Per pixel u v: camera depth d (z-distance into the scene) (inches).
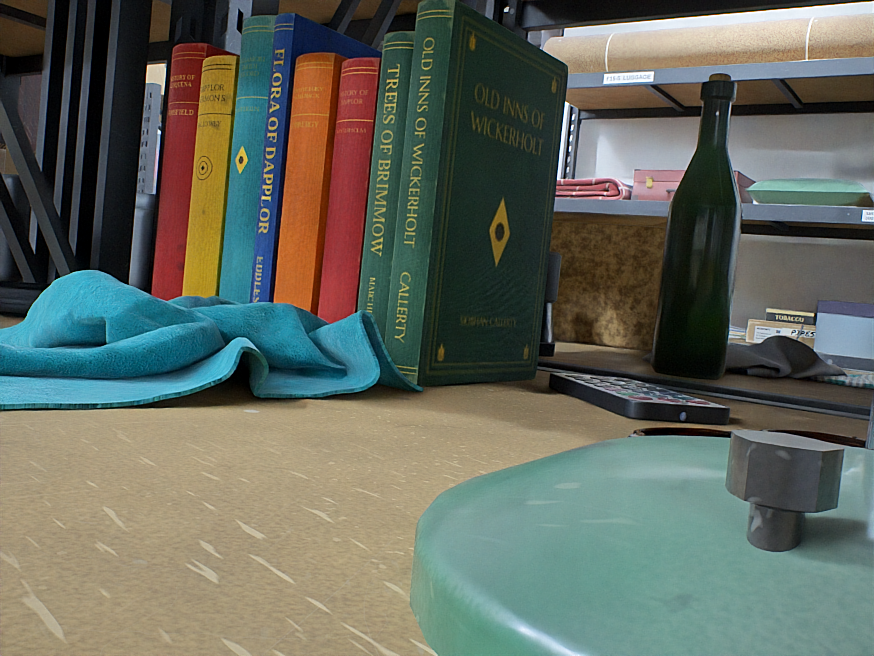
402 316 18.35
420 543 5.80
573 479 5.89
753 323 135.90
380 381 17.50
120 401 12.24
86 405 11.91
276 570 6.27
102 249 36.34
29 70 85.27
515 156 20.54
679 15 49.81
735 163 146.78
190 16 38.66
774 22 124.07
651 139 154.96
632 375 27.08
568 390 19.62
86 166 37.67
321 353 17.21
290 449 10.59
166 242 23.04
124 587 5.66
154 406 12.68
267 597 5.74
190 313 15.95
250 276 21.25
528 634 4.39
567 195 140.06
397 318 18.42
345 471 9.69
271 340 16.91
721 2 48.19
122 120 36.47
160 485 8.30
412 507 8.42
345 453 10.68
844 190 117.55
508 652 4.45
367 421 13.26
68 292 15.69
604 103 152.90
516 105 20.33
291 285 20.18
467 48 18.46
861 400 26.42
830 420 19.95
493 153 19.74
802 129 140.99
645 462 6.06
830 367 33.52
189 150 22.76
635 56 133.94
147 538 6.70
